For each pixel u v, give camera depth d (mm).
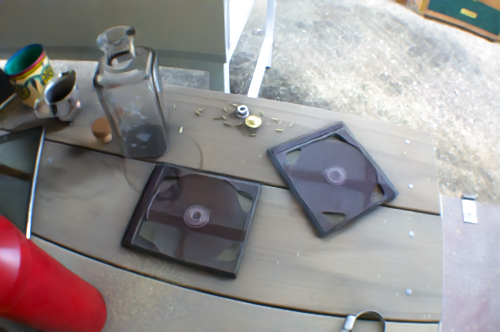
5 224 198
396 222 409
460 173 1531
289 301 354
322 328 335
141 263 376
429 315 334
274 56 2003
